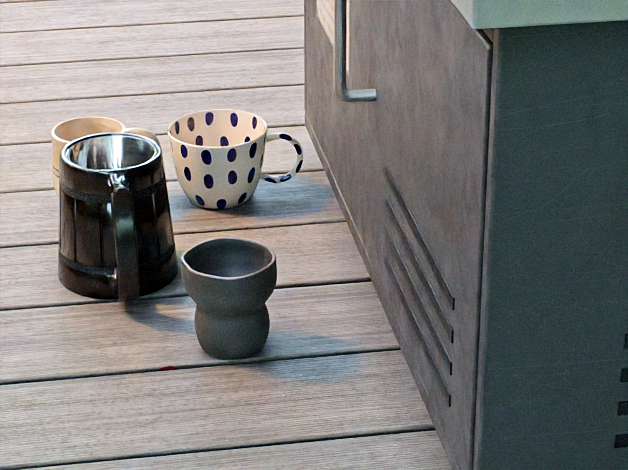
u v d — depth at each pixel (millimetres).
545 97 1137
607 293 1216
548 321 1218
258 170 1880
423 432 1465
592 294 1214
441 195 1308
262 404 1509
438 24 1273
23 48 2385
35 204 1902
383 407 1503
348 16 1667
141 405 1508
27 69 2306
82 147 1717
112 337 1621
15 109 2170
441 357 1354
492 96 1139
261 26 2468
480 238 1198
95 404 1510
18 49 2381
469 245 1229
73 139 1893
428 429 1476
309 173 1978
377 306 1677
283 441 1456
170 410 1500
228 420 1485
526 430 1259
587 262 1201
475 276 1218
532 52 1120
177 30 2454
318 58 1883
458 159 1243
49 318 1657
